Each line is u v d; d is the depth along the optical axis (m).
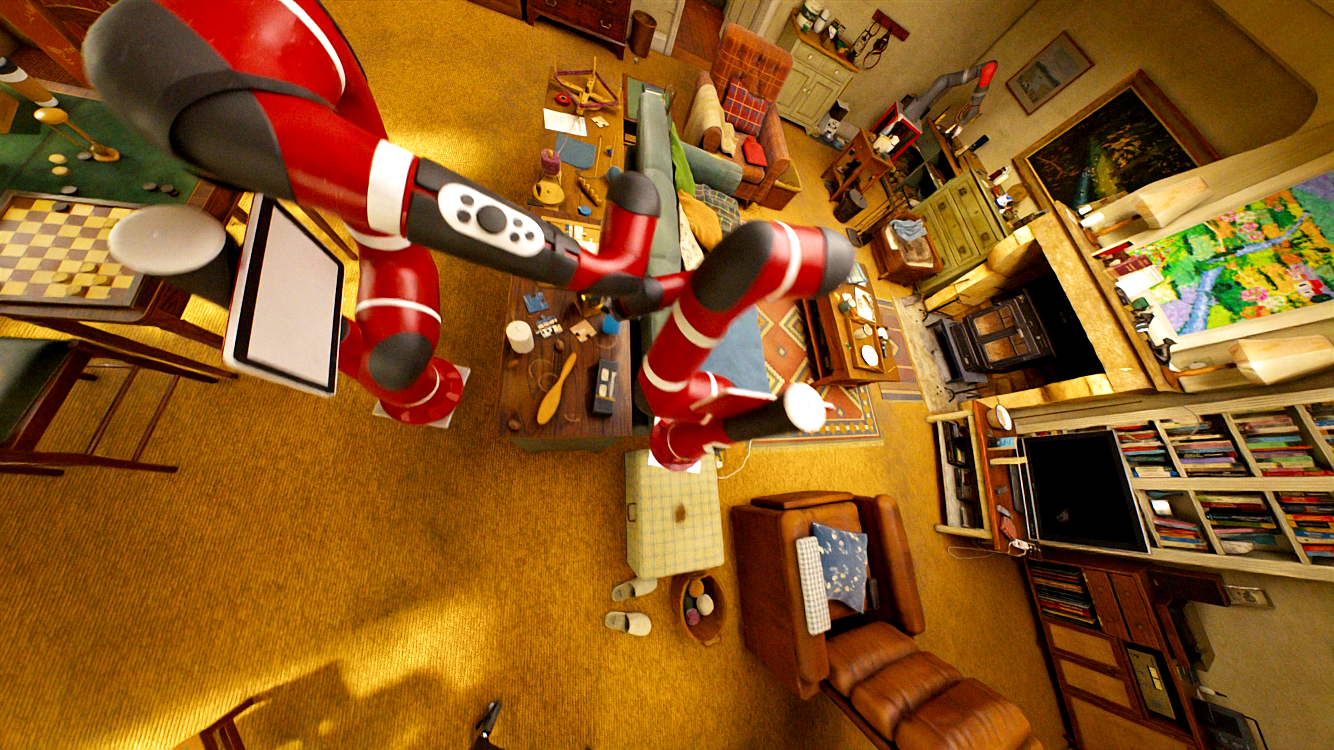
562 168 1.319
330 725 1.054
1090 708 2.180
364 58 1.964
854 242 3.392
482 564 1.384
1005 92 3.166
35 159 0.727
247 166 0.209
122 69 0.164
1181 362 1.885
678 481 1.424
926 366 3.157
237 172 0.211
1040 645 2.511
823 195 3.519
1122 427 2.242
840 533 1.515
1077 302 2.107
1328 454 1.496
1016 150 3.089
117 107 0.173
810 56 3.036
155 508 1.058
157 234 0.256
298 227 0.391
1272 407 1.746
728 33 2.048
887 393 2.798
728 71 2.217
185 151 0.194
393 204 0.264
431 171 0.274
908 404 2.872
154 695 0.924
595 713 1.351
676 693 1.489
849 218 3.387
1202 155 2.029
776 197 2.901
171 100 0.174
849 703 1.147
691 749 1.432
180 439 1.139
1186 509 2.069
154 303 0.745
